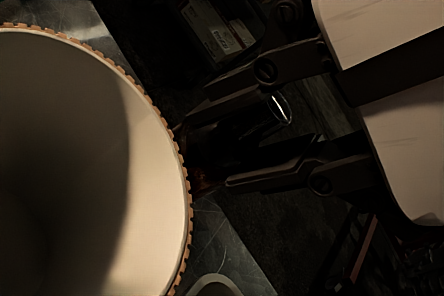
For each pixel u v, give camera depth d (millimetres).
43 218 186
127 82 130
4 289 160
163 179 134
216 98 156
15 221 180
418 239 2226
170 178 132
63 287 154
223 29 1697
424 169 109
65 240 174
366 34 99
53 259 179
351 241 2213
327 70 119
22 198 185
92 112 141
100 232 155
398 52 94
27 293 168
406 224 142
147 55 1627
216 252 275
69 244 171
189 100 1699
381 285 2277
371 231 2055
